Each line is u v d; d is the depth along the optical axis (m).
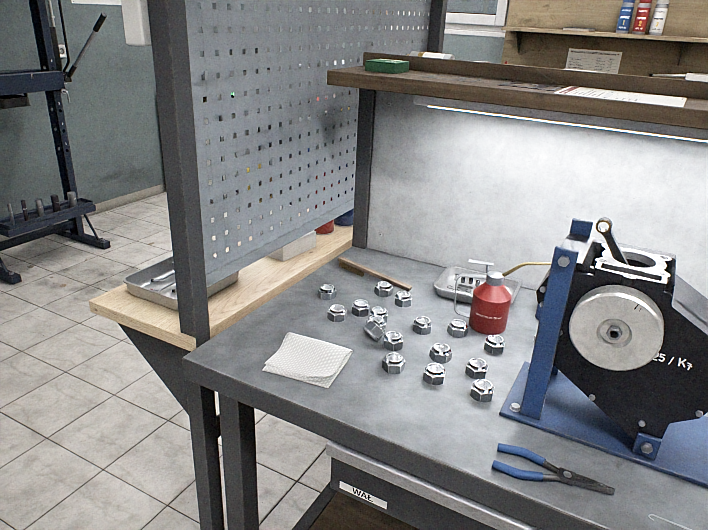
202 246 1.029
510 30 3.356
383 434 0.855
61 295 3.051
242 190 1.161
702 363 0.748
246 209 1.188
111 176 4.249
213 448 1.217
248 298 1.228
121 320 1.154
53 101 3.412
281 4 1.128
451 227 1.372
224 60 1.025
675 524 0.721
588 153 1.165
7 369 2.435
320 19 1.259
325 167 1.434
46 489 1.858
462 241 1.371
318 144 1.367
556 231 1.253
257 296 1.238
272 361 1.008
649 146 1.107
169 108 0.900
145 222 4.095
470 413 0.910
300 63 1.233
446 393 0.954
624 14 3.113
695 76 2.966
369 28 1.461
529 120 1.197
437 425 0.880
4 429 2.102
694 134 0.944
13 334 2.684
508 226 1.302
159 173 4.658
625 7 3.100
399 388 0.961
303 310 1.191
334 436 0.896
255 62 1.101
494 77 1.206
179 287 1.045
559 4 3.346
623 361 0.762
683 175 1.097
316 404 0.912
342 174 1.522
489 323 1.122
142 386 2.372
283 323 1.139
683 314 0.741
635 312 0.732
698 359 0.748
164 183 4.727
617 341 0.764
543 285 0.815
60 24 3.626
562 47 3.419
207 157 1.047
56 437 2.077
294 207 1.351
